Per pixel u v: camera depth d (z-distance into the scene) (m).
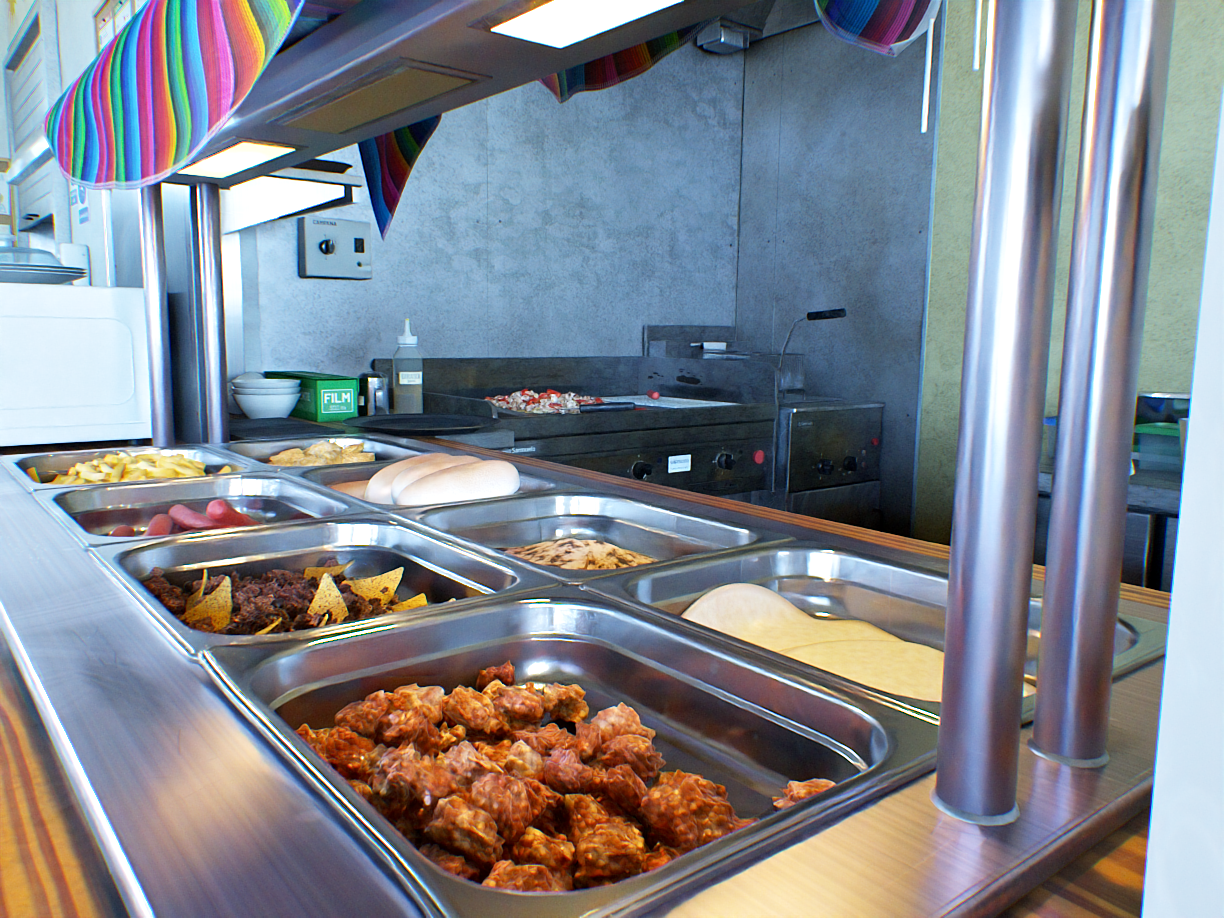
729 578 0.775
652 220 2.933
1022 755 0.433
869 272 2.778
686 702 0.569
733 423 2.445
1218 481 0.220
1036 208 0.341
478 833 0.381
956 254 2.554
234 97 0.524
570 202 2.731
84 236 3.603
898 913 0.314
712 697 0.551
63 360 1.459
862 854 0.349
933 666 0.667
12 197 4.847
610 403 2.103
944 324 2.597
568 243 2.741
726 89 3.066
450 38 0.687
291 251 2.238
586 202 2.769
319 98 0.869
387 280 2.399
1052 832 0.367
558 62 0.744
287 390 1.938
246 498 1.148
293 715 0.538
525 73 0.778
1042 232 0.343
